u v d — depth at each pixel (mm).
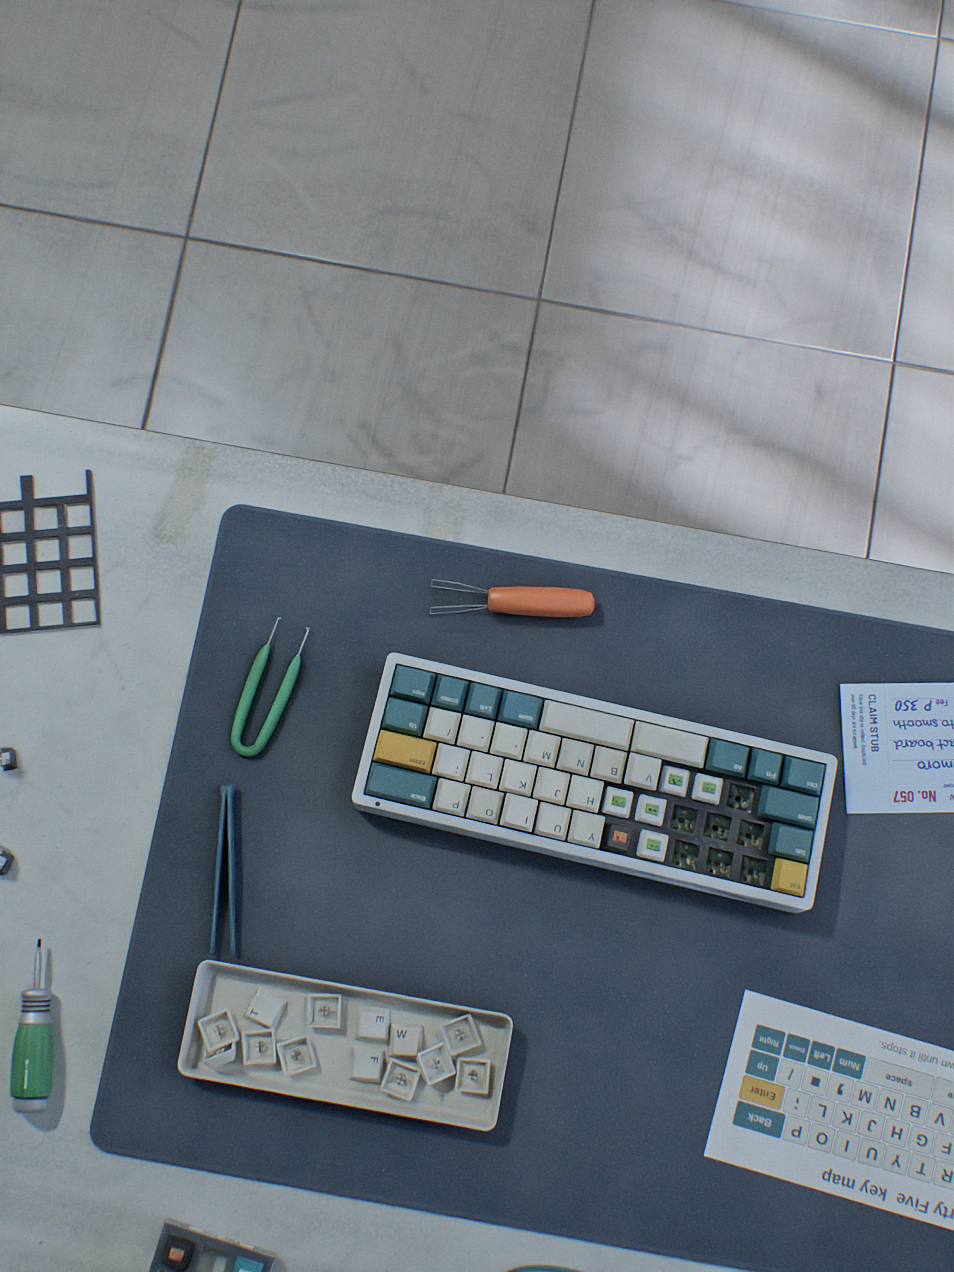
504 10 1785
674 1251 832
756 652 891
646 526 906
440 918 861
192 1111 840
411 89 1765
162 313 1711
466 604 893
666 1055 850
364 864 865
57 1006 851
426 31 1778
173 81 1761
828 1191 838
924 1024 855
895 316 1727
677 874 840
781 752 860
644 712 863
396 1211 835
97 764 875
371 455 1687
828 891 867
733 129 1764
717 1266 833
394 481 908
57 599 888
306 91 1762
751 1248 833
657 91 1770
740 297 1727
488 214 1740
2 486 903
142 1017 848
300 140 1751
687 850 855
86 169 1740
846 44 1786
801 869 837
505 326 1716
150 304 1713
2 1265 827
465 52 1774
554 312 1720
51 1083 833
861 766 879
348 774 874
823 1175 840
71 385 1694
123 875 864
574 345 1714
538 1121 842
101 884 863
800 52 1783
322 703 881
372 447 1688
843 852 871
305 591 892
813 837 851
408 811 843
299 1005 849
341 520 903
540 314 1719
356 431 1691
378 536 899
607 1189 837
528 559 898
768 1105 846
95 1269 827
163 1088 841
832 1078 849
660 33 1783
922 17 1794
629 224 1740
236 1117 839
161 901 859
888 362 1719
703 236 1740
